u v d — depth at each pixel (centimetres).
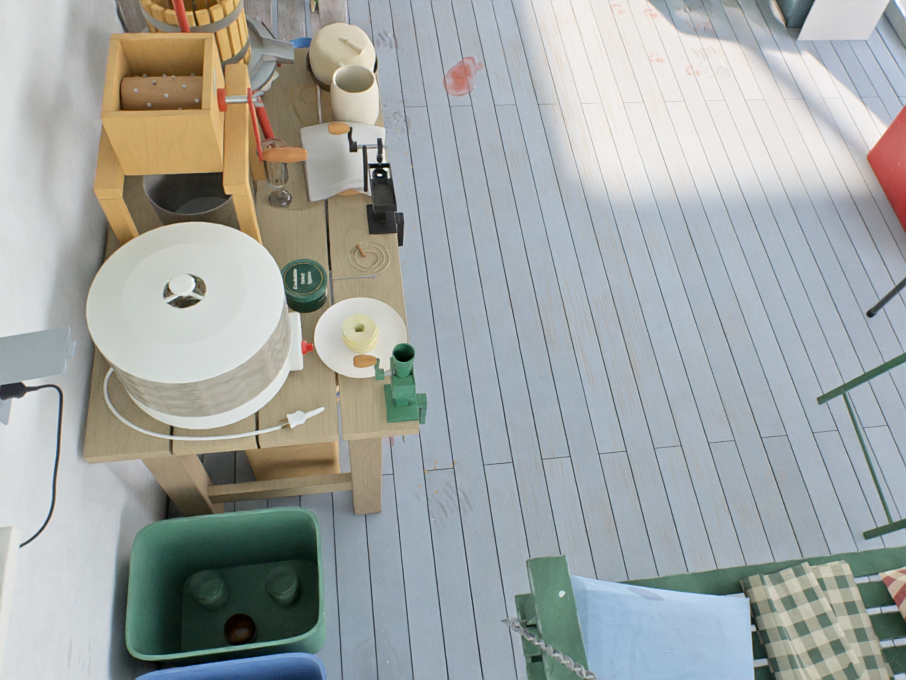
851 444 220.7
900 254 259.0
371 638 181.0
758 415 222.1
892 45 315.7
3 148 111.9
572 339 228.4
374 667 177.9
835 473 215.5
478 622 185.4
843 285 249.6
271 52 165.6
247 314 124.3
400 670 178.2
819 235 259.4
